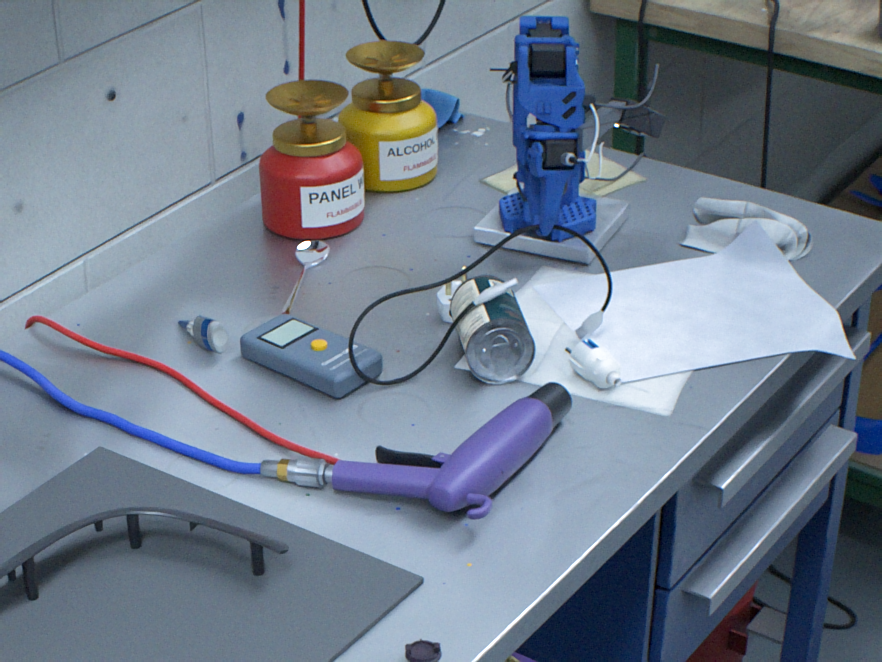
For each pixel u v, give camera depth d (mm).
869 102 3785
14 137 1849
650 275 1858
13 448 1686
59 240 1957
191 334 1811
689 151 3122
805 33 2422
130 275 1951
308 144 1933
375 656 1397
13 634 1449
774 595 2857
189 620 1444
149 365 1784
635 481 1557
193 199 2108
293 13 2128
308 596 1455
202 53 2027
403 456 1575
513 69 1682
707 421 1625
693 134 3113
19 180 1877
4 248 1896
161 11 1950
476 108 2520
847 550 2936
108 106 1940
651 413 1643
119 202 2010
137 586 1486
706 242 1906
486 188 2061
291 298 1869
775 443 1753
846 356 1739
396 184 2060
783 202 1983
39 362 1814
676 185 2035
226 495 1592
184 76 2018
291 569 1486
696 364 1705
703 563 1802
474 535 1513
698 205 1918
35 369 1803
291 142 1941
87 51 1885
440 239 1962
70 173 1932
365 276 1905
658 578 1753
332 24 2194
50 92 1865
